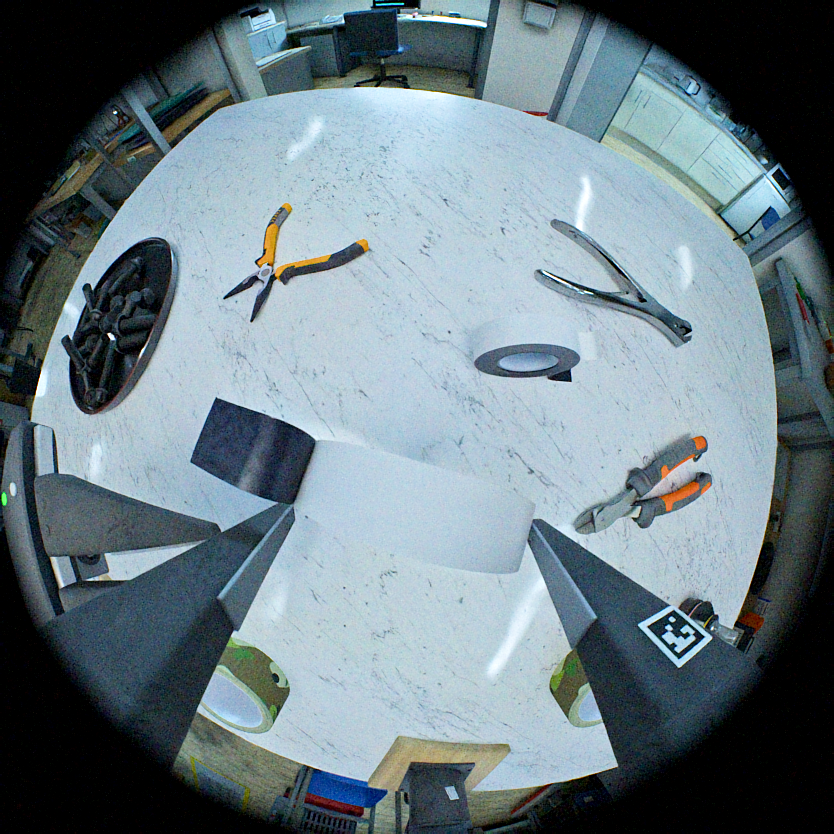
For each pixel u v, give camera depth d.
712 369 0.251
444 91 1.527
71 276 1.238
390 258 0.259
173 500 0.219
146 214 0.283
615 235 0.275
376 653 0.203
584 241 0.256
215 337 0.245
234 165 0.292
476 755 0.164
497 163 0.289
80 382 0.229
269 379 0.239
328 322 0.247
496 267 0.259
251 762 0.708
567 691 0.162
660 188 0.309
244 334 0.245
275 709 0.150
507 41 0.278
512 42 0.277
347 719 0.186
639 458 0.233
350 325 0.247
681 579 0.211
